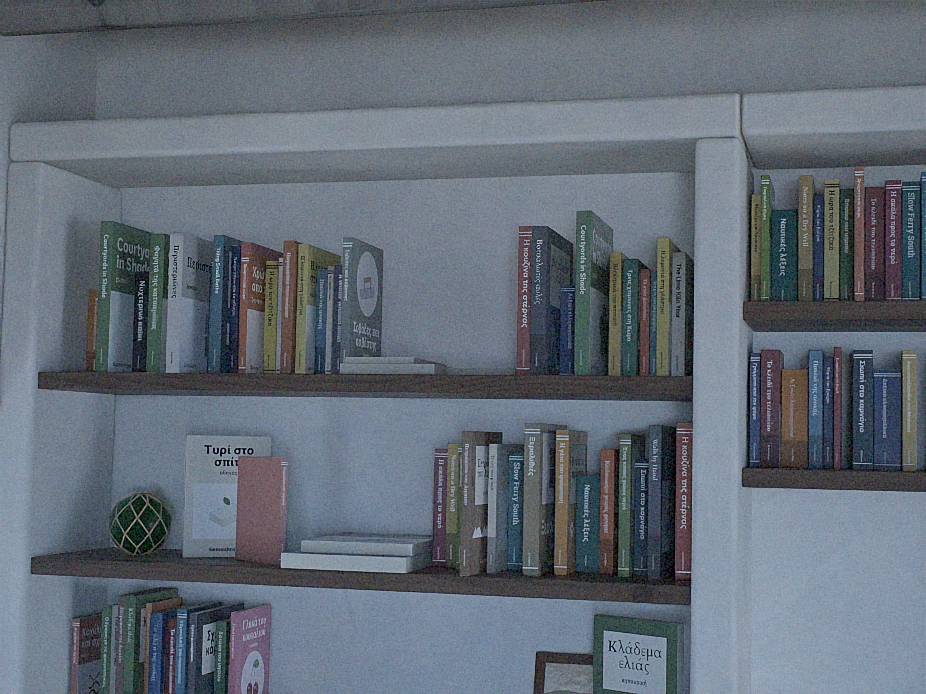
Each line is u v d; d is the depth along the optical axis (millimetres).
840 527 2477
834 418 2340
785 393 2382
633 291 2431
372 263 2635
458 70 2707
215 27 2841
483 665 2619
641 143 2339
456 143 2385
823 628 2473
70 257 2670
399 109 2412
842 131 2231
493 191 2674
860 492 2472
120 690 2594
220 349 2559
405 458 2682
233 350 2583
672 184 2591
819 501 2489
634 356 2423
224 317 2574
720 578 2226
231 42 2830
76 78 2825
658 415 2569
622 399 2521
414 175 2658
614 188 2617
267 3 2408
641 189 2604
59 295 2634
